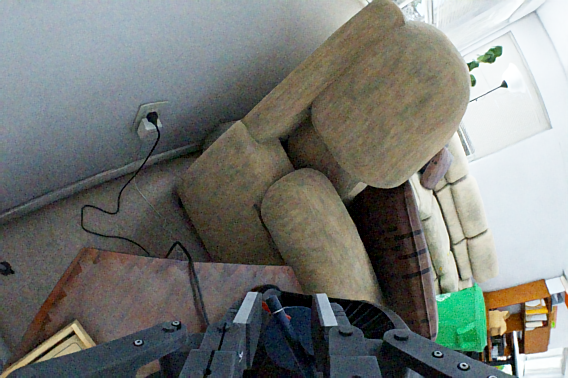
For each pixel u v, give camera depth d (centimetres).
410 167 35.2
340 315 9.2
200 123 74.6
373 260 57.3
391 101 31.2
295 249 47.5
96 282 23.1
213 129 87.5
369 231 58.4
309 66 38.6
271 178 52.8
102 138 46.7
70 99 29.2
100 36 22.8
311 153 57.6
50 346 14.9
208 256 86.3
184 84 47.3
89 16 18.9
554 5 83.5
